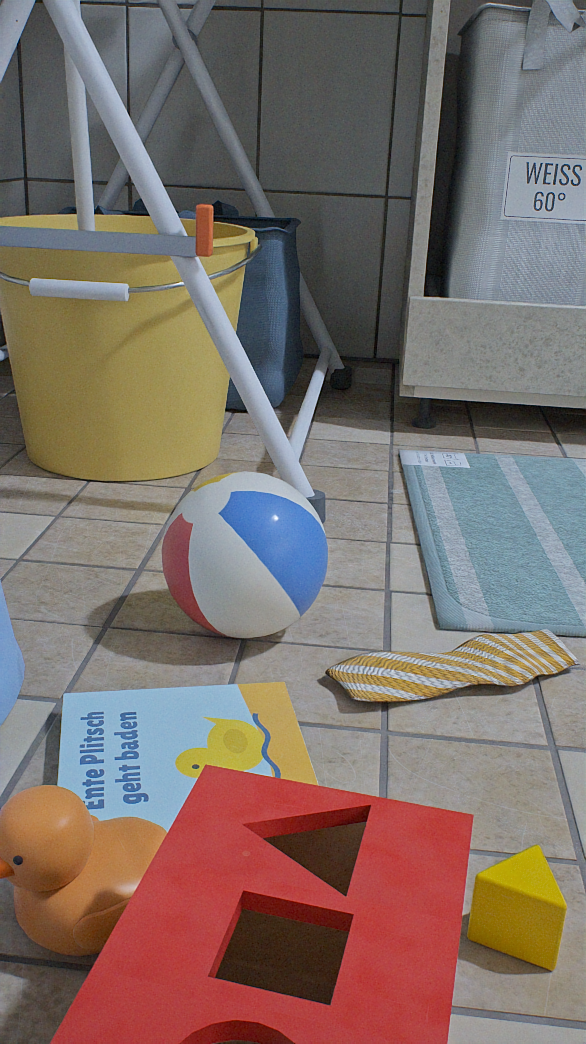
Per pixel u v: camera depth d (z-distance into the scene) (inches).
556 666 27.05
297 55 57.69
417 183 44.85
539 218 46.17
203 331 38.83
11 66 58.35
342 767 22.74
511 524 37.00
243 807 15.08
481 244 46.95
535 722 24.84
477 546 34.85
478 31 45.14
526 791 22.19
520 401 47.72
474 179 46.40
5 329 39.96
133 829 18.08
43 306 37.22
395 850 14.32
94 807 20.16
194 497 26.83
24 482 39.69
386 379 59.21
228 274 38.89
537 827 21.04
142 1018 11.44
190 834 14.45
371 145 59.05
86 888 16.72
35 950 17.34
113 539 34.63
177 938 12.59
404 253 61.12
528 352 46.06
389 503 39.39
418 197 44.82
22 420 41.51
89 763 21.54
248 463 43.17
